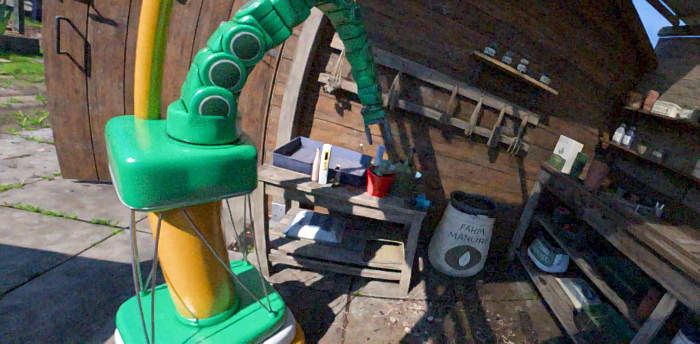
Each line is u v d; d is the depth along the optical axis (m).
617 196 1.640
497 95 1.547
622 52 1.930
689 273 0.842
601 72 1.903
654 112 1.720
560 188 1.616
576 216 2.240
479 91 1.451
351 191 0.855
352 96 1.063
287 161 0.687
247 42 0.267
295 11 0.352
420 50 1.182
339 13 0.536
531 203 1.891
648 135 1.927
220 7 0.482
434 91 1.323
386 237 1.170
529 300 1.609
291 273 0.771
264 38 0.301
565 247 1.615
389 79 1.150
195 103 0.204
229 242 0.621
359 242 1.089
